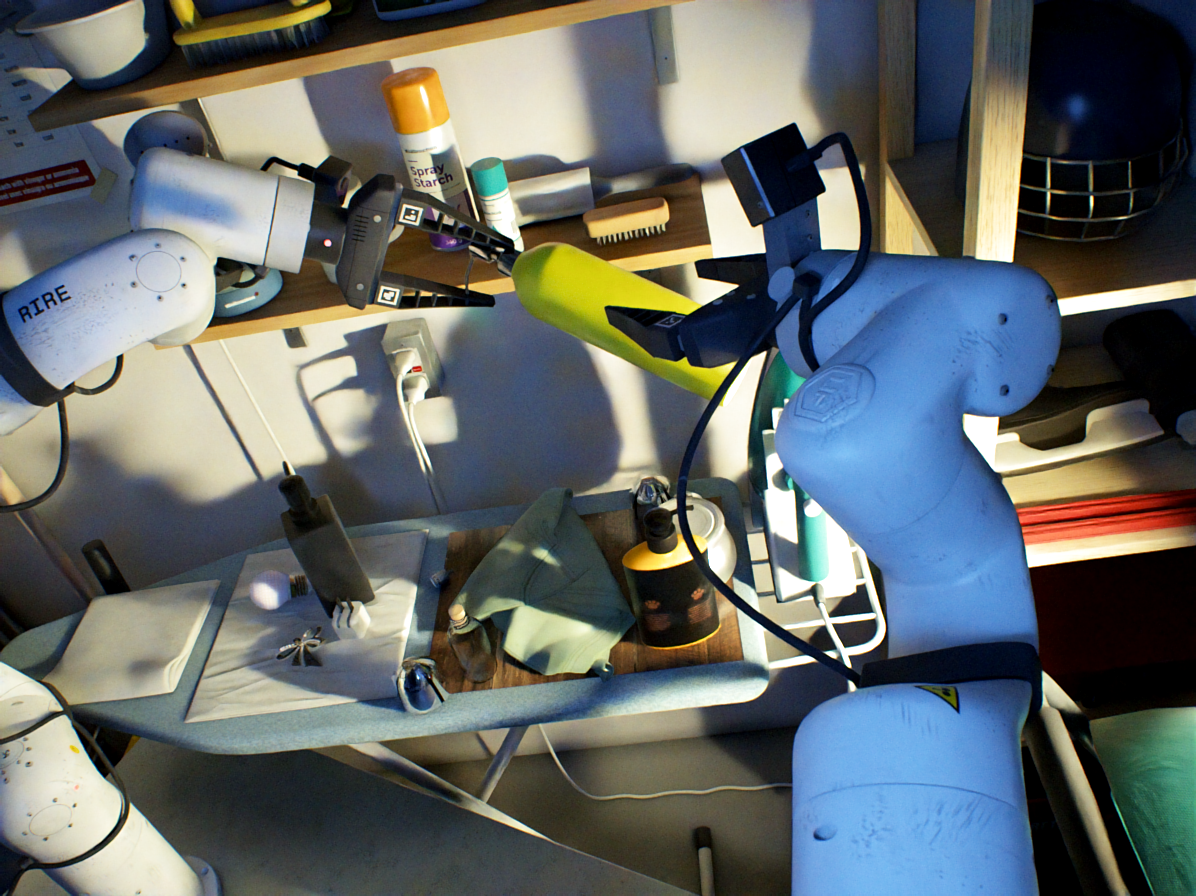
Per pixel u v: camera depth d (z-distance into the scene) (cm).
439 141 107.6
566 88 113.4
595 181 114.2
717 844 177.8
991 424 97.0
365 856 107.6
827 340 50.6
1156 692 133.5
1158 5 107.2
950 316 43.8
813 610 171.7
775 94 113.8
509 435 146.4
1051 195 102.3
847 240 125.9
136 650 117.4
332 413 143.7
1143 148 88.4
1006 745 34.4
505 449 148.2
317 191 83.0
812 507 96.5
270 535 159.8
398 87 103.4
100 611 123.9
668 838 180.4
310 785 116.1
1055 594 139.7
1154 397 114.9
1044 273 91.5
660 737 196.2
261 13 94.5
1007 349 44.0
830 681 184.7
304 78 112.5
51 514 156.8
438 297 87.6
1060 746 72.5
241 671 111.8
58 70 111.6
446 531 124.4
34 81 112.3
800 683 185.0
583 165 119.4
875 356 43.8
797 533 101.4
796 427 43.5
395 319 133.4
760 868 172.8
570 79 112.7
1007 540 46.8
